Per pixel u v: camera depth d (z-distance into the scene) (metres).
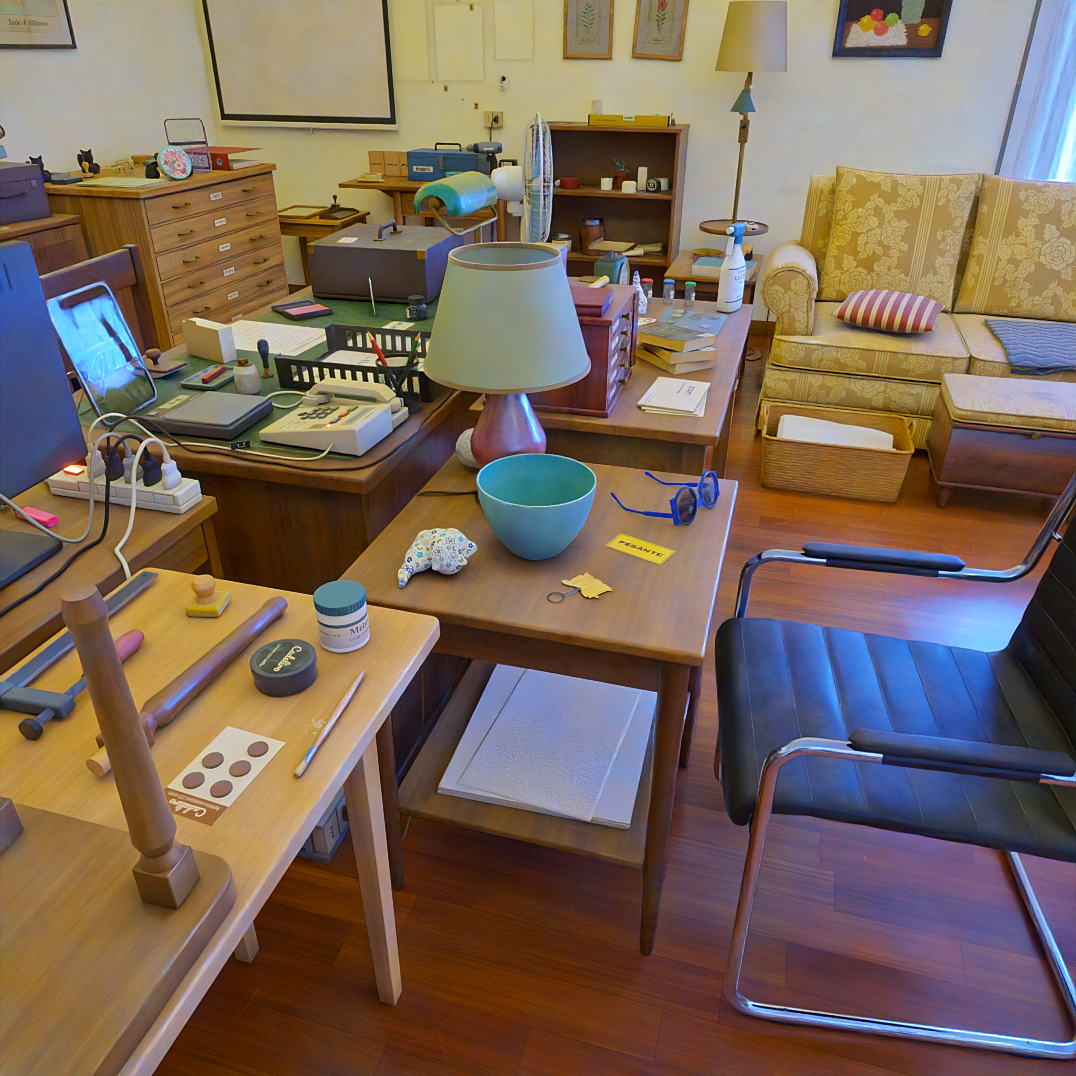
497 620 1.191
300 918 1.551
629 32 4.225
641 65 4.279
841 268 3.644
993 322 3.392
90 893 0.721
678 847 1.692
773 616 2.385
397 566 1.312
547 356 1.286
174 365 1.821
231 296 4.222
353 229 2.530
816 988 1.438
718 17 4.093
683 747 1.851
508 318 1.256
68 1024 0.624
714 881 1.623
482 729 1.648
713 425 1.654
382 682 1.009
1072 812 1.215
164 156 3.755
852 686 1.411
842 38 3.988
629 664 1.198
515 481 1.390
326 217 4.742
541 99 4.481
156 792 0.663
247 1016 1.393
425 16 4.447
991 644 2.276
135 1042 0.636
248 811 0.838
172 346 3.869
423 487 1.551
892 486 2.942
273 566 1.570
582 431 1.684
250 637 1.057
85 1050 0.608
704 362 1.939
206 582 1.112
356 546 1.493
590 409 1.690
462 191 1.898
